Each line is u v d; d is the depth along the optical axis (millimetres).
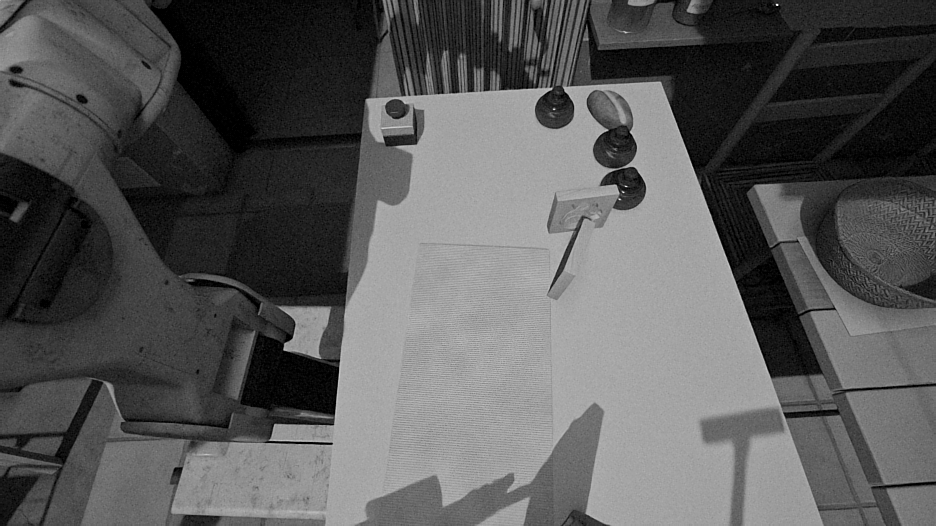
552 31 1091
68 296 300
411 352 657
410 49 1114
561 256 729
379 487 576
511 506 556
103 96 337
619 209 750
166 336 428
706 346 649
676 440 590
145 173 1587
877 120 1517
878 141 1625
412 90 1220
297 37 2200
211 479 907
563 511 555
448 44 1094
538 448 588
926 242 689
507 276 711
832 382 626
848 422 601
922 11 1131
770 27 1011
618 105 831
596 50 1204
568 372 638
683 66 1268
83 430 1325
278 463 917
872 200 708
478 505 558
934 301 577
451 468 580
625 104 827
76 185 312
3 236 262
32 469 1218
